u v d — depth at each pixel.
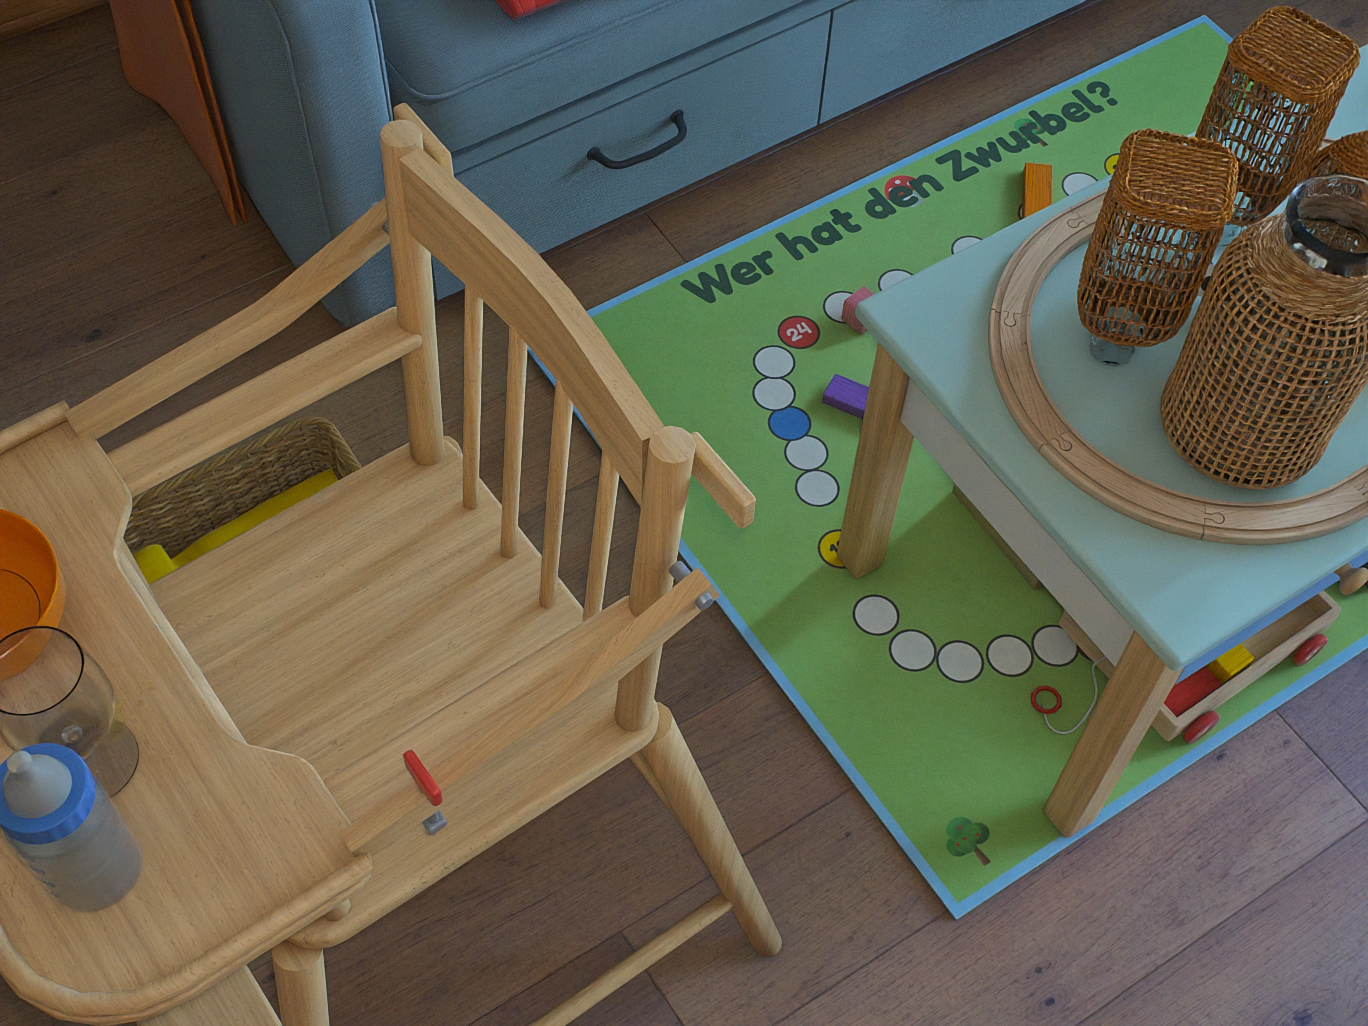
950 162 2.494
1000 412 1.657
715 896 1.721
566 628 1.432
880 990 1.842
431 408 1.455
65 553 1.241
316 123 1.906
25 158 2.458
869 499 1.962
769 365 2.285
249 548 1.466
